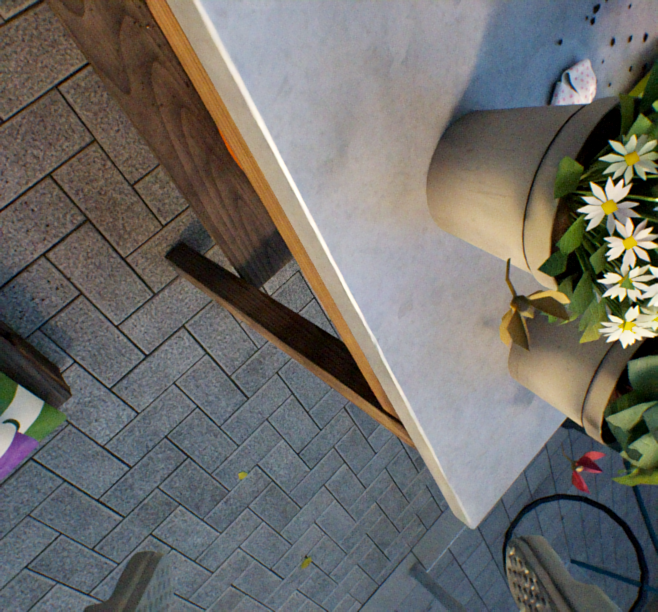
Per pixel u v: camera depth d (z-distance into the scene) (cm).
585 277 25.5
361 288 34.0
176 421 135.6
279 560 185.0
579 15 37.0
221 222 93.2
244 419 149.6
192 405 136.7
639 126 21.8
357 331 37.7
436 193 33.3
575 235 24.3
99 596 141.9
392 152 31.3
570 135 25.8
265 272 102.8
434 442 46.9
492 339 46.2
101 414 122.3
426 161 33.2
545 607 13.6
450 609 230.6
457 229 33.6
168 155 83.4
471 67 32.6
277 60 24.9
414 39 29.2
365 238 32.5
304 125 27.0
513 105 36.3
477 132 31.0
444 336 41.7
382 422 69.4
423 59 30.1
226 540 164.1
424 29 29.3
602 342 42.7
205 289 104.6
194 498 149.4
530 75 36.2
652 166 21.5
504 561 298.6
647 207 24.3
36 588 128.8
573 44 37.8
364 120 29.2
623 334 24.9
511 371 49.6
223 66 24.0
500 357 48.3
